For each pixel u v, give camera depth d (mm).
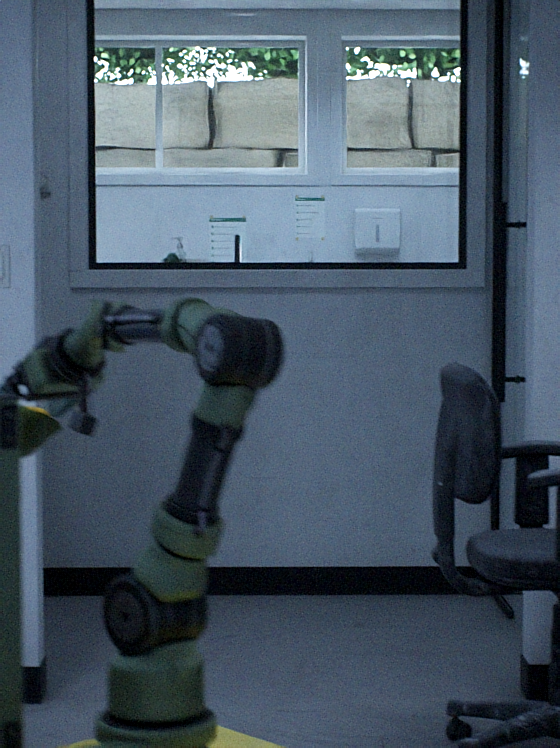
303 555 6188
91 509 6165
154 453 6155
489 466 3873
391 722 4499
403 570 6192
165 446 6154
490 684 4899
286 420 6155
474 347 6147
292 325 6132
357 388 6151
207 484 1768
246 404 1758
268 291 6123
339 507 6179
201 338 1755
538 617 4695
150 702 1809
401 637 5505
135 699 1812
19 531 1678
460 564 6199
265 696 4766
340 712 4598
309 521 6180
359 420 6159
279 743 4305
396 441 6166
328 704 4681
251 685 4889
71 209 6080
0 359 4625
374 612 5893
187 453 1778
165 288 6116
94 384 2109
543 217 4622
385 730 4423
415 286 6117
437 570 6194
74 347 2034
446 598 6135
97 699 4735
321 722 4499
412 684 4899
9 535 1671
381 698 4744
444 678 4969
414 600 6099
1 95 4578
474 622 5731
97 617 5813
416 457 6171
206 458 1767
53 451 6149
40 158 6078
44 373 2058
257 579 6186
